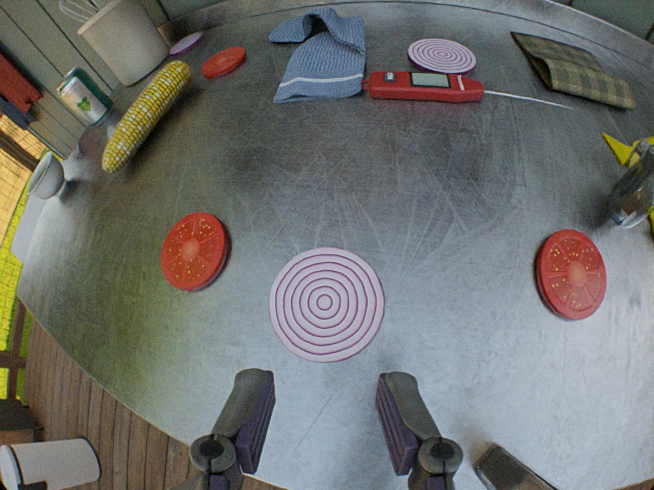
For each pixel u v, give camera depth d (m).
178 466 0.875
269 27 0.363
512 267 0.162
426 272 0.174
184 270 0.201
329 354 0.158
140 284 0.214
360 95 0.250
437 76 0.224
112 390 0.177
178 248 0.211
